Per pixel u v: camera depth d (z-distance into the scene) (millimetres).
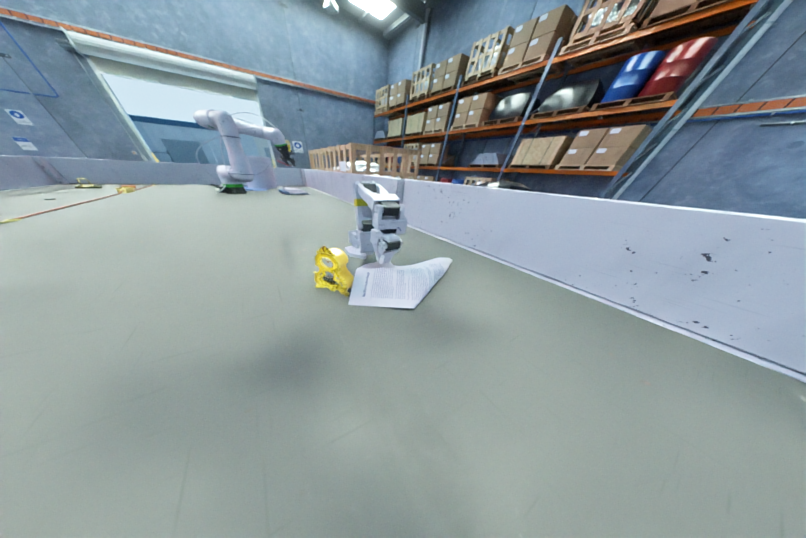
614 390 241
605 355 289
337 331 306
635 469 175
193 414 197
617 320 363
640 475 172
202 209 1025
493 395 228
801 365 271
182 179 1962
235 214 961
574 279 457
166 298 359
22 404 198
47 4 5333
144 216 851
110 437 178
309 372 243
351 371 247
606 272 407
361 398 219
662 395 238
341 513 145
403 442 185
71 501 144
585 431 200
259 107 8492
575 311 382
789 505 160
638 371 267
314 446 179
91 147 7038
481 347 291
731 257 289
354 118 10598
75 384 218
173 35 6525
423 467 170
